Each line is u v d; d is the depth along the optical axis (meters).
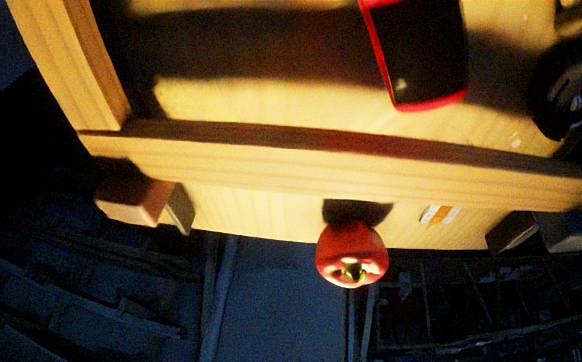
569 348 3.564
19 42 0.609
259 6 0.134
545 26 0.109
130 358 1.144
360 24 0.136
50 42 0.095
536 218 0.193
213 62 0.165
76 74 0.110
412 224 0.297
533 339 2.786
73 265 1.478
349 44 0.147
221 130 0.147
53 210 1.768
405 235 0.320
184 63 0.166
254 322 1.145
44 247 1.535
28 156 1.610
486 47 0.131
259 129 0.148
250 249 1.474
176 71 0.171
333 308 1.002
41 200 1.826
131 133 0.146
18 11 0.079
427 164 0.137
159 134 0.145
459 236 0.314
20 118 1.262
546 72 0.123
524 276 2.570
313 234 0.337
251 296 1.256
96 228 1.655
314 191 0.167
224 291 1.344
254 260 1.404
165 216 0.351
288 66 0.163
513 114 0.163
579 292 3.728
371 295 1.210
